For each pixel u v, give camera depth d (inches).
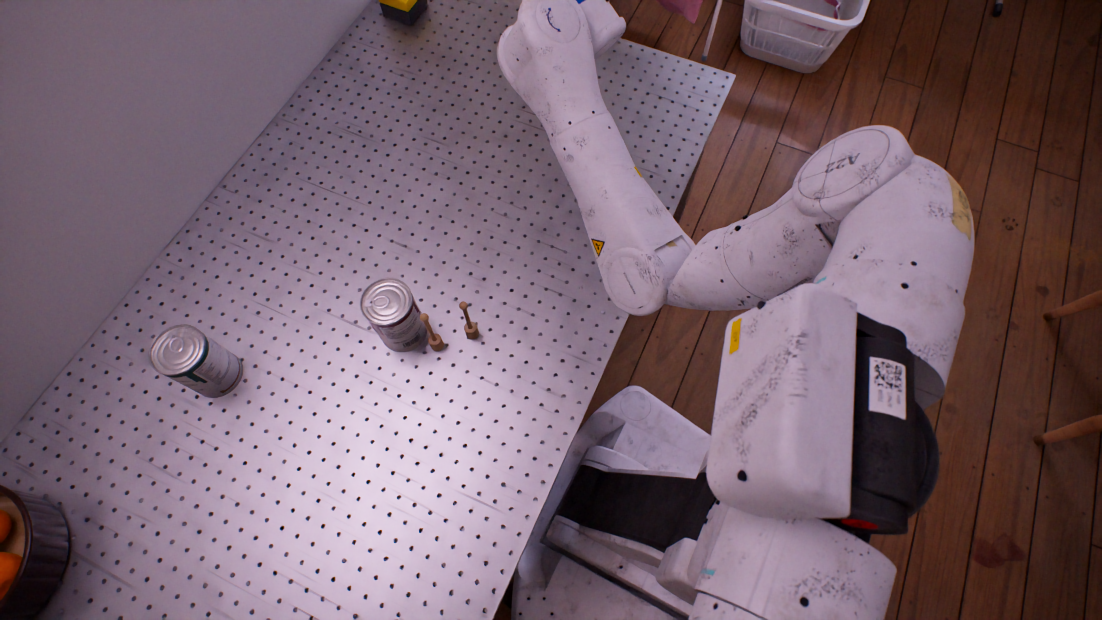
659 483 36.72
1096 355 67.94
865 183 18.29
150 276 38.68
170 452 34.05
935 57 86.68
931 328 15.30
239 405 35.15
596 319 37.29
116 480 33.43
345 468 33.63
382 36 47.37
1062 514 60.98
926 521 60.74
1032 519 60.79
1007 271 72.38
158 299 38.00
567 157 27.34
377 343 36.70
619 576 42.82
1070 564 59.08
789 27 82.38
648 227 26.77
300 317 37.44
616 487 41.35
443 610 31.10
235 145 41.65
